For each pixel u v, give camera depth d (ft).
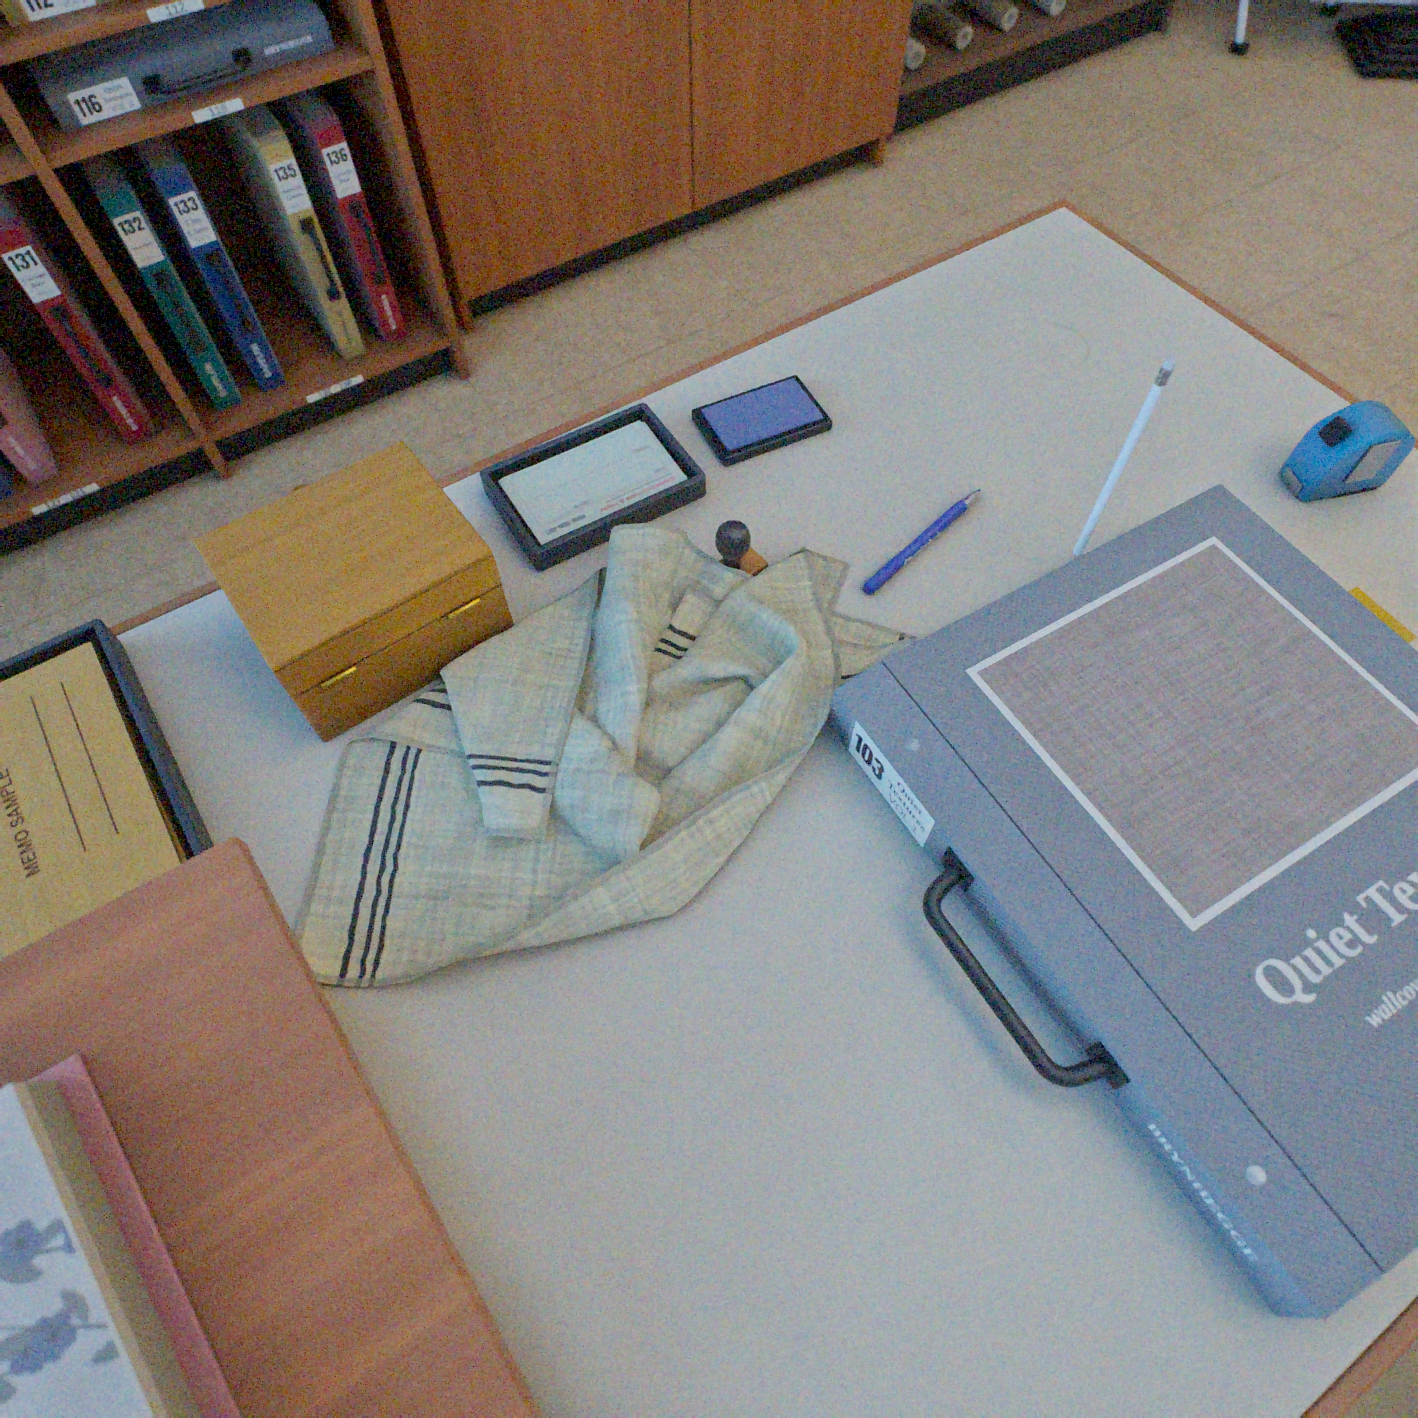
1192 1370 1.554
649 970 1.892
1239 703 2.003
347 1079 1.508
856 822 2.051
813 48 6.483
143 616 2.342
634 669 2.080
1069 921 1.775
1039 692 2.020
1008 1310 1.597
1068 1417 1.523
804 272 6.995
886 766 1.989
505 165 5.870
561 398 6.333
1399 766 1.925
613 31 5.650
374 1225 1.448
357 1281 1.422
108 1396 1.232
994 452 2.607
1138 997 1.702
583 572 2.404
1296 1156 1.565
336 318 5.813
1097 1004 1.708
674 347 6.584
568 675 2.196
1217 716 1.987
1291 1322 1.586
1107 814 1.875
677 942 1.920
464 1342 1.414
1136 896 1.792
